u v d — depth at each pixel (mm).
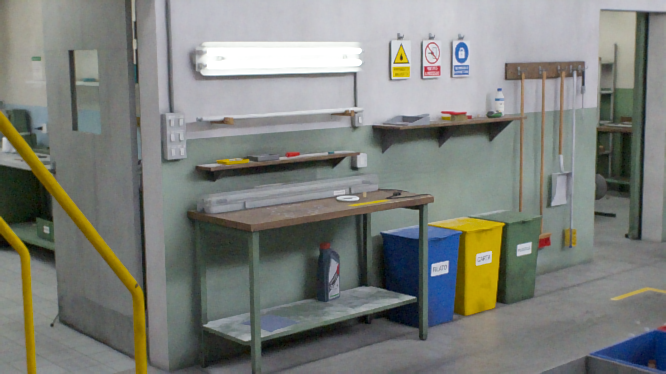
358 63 5928
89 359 5559
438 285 6144
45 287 7318
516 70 7071
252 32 5467
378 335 5965
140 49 5192
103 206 5662
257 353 4986
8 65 9478
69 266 6136
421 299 5818
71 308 6174
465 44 6660
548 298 6818
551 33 7343
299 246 5860
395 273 6188
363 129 6122
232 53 5295
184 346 5367
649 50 8643
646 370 4418
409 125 6032
